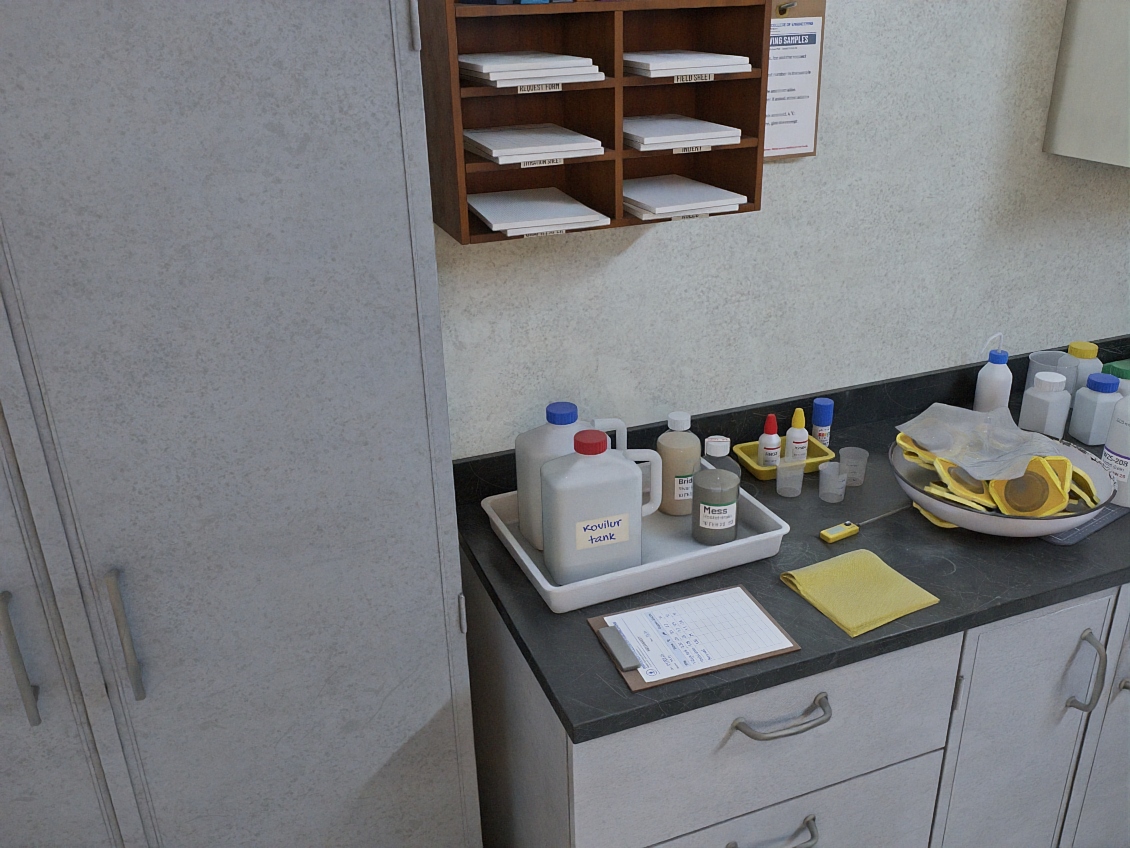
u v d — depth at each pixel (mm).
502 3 1242
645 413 1777
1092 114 1762
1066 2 1773
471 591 1609
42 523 1068
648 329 1715
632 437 1764
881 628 1345
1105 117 1738
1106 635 1531
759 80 1400
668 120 1486
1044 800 1643
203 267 1034
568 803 1275
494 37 1433
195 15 946
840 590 1422
